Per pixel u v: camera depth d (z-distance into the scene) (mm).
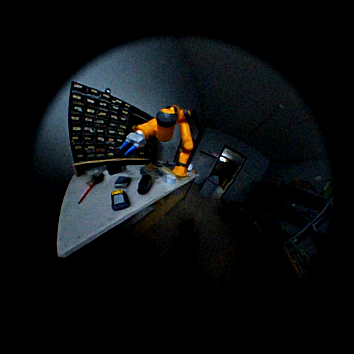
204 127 1795
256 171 1516
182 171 703
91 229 71
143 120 319
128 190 268
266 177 1190
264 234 519
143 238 599
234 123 969
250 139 1088
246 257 546
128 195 245
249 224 1160
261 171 1394
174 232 832
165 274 337
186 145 504
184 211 1283
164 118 168
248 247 641
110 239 380
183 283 282
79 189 106
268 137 541
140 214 671
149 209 789
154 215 772
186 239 787
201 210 1494
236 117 749
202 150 2139
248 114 480
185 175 783
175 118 183
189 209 1386
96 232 77
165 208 948
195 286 258
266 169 1237
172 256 534
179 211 1236
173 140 1103
